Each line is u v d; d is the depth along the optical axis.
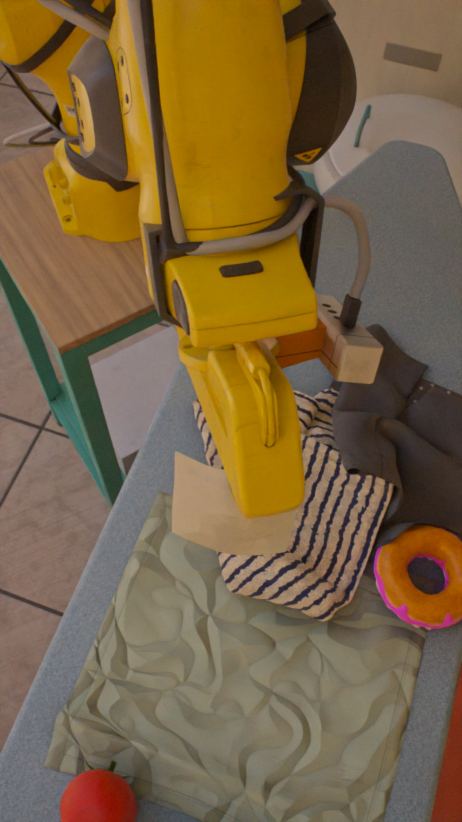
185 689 0.635
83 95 0.389
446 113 1.369
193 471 0.491
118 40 0.339
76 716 0.607
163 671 0.643
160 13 0.309
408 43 1.436
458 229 0.931
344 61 0.424
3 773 0.597
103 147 0.386
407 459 0.737
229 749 0.609
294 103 0.421
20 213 1.067
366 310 0.859
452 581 0.660
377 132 1.329
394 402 0.774
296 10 0.410
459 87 1.479
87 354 0.991
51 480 1.694
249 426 0.351
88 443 1.215
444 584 0.688
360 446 0.694
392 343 0.822
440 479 0.731
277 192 0.361
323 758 0.607
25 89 0.868
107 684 0.635
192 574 0.690
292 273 0.347
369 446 0.699
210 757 0.601
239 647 0.655
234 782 0.579
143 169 0.362
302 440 0.723
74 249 1.030
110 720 0.614
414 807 0.588
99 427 1.159
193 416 0.780
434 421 0.771
